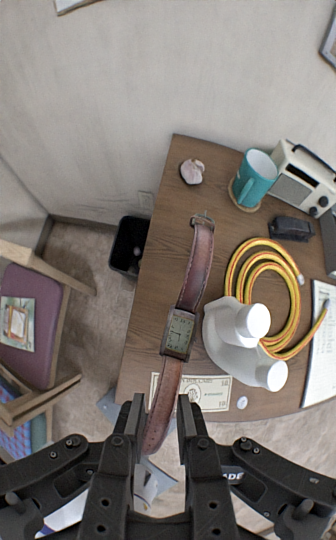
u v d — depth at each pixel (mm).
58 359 917
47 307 585
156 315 294
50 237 1146
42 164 605
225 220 346
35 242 1004
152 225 339
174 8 121
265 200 367
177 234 335
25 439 370
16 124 375
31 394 443
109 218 997
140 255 1112
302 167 255
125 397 253
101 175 655
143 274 313
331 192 257
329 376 235
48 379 524
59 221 1178
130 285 1063
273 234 335
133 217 863
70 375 796
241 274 302
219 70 233
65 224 1175
